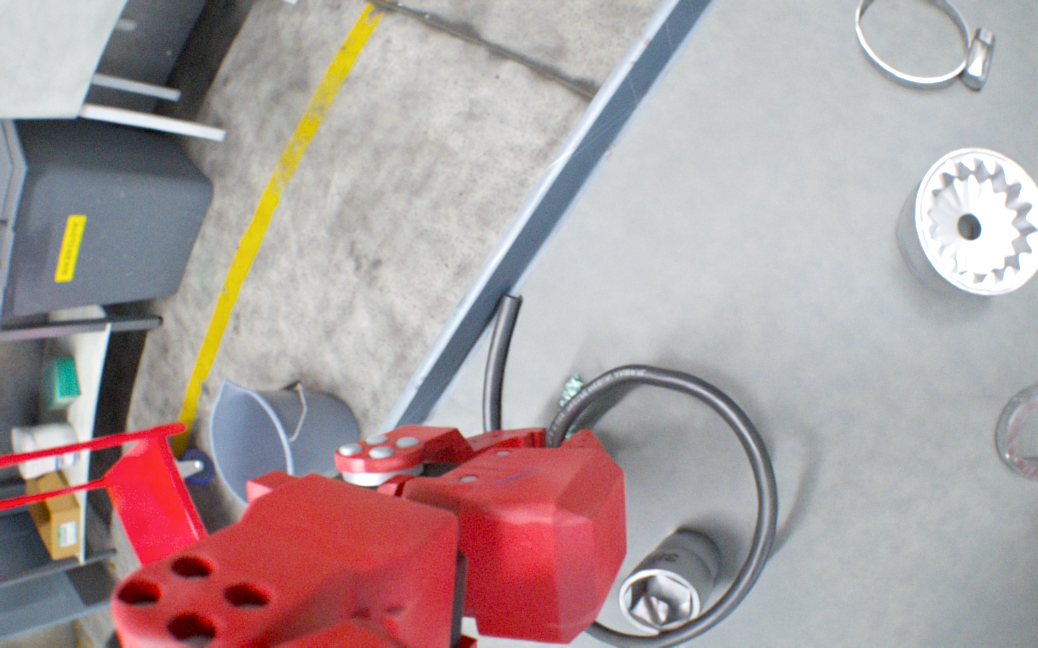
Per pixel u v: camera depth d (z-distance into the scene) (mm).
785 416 190
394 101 1313
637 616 180
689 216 200
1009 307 149
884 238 169
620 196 211
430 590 88
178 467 1649
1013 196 117
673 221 203
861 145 169
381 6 1319
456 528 95
